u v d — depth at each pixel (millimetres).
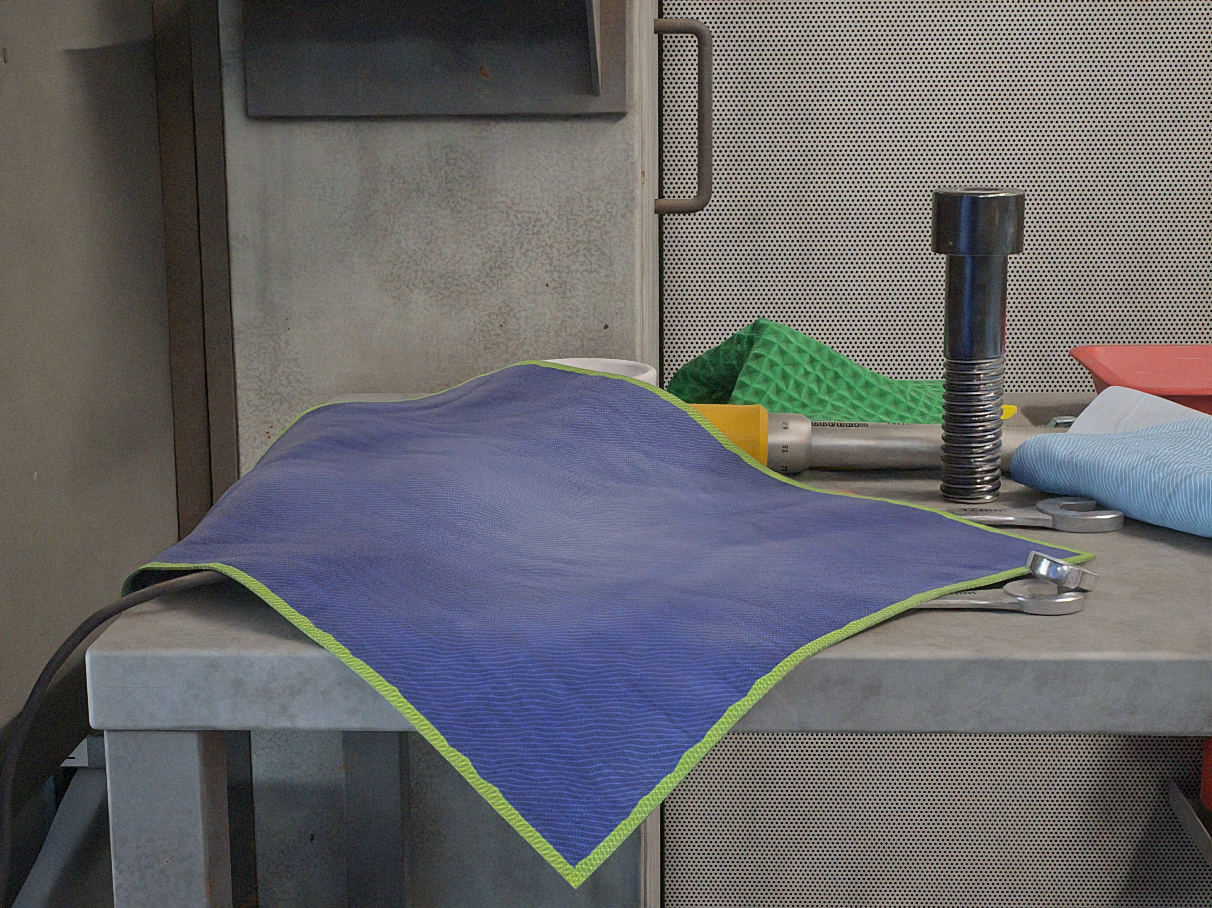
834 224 1989
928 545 813
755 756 2100
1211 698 694
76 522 1076
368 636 708
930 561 788
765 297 2006
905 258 1993
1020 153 1969
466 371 1219
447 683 691
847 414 1048
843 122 1969
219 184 1203
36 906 1105
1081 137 1963
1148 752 2083
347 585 739
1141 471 860
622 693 688
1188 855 2103
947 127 1966
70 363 1053
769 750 2098
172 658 706
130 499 1171
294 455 890
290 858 1285
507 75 1172
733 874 2127
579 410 955
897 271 1996
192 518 1250
